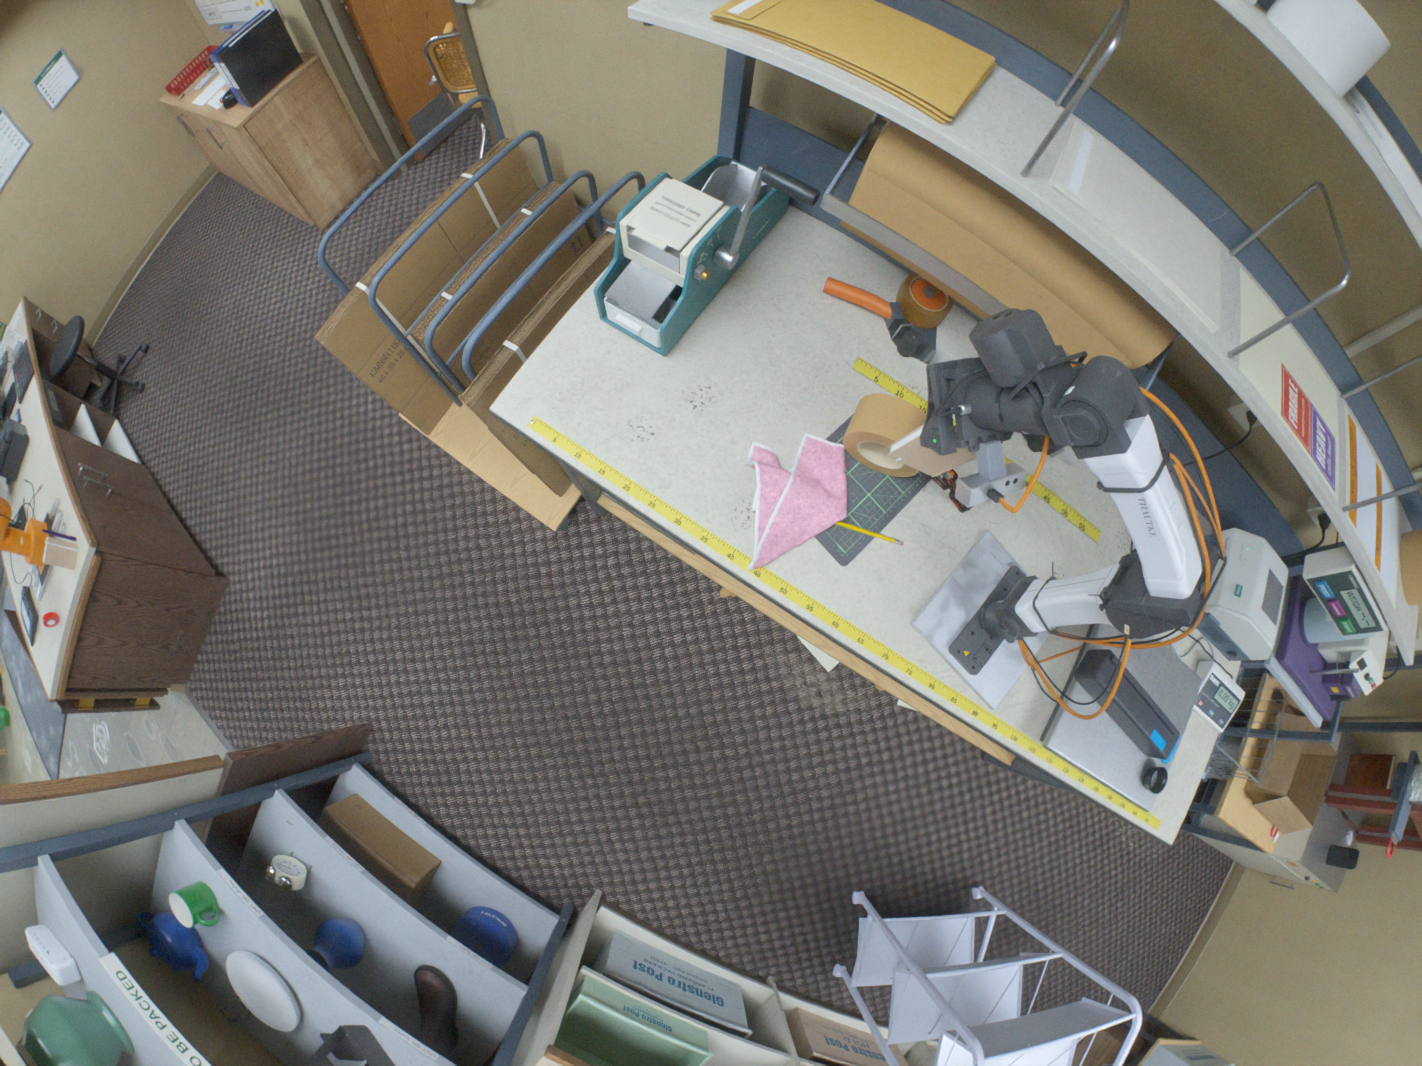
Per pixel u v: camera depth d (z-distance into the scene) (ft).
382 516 5.611
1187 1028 4.030
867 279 3.313
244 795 2.891
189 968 1.575
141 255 5.733
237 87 3.355
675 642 5.664
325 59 4.085
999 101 1.602
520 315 5.056
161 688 4.406
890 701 5.731
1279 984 3.106
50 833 0.935
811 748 5.567
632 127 3.703
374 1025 1.964
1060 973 5.142
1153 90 1.476
